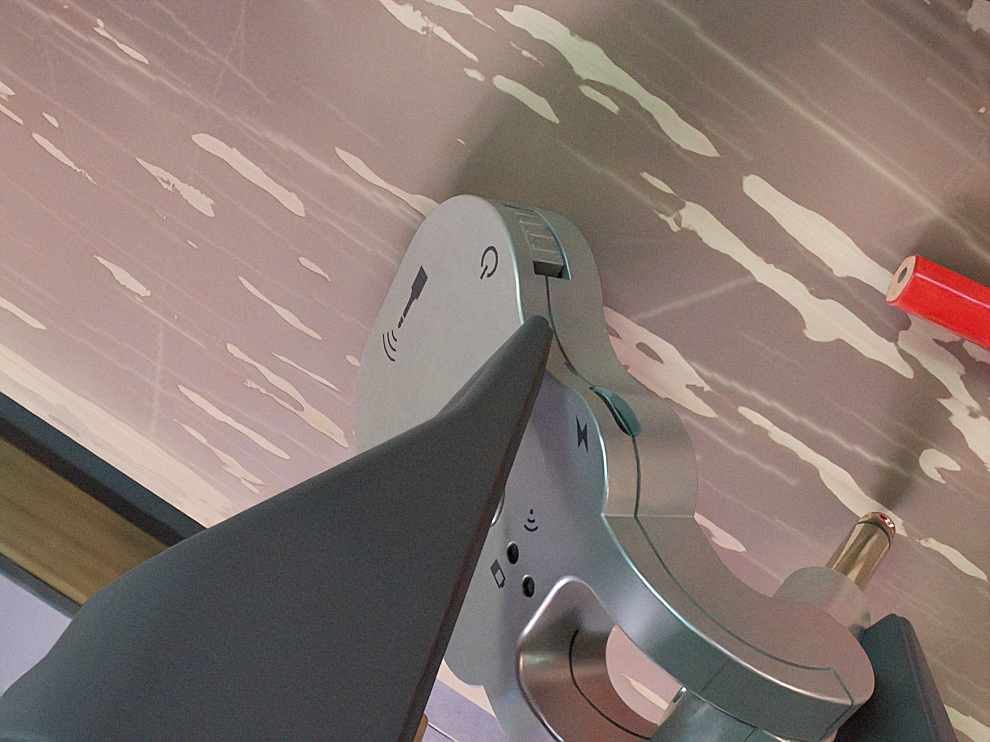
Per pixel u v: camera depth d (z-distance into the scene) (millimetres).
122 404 197
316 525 73
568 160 153
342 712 64
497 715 125
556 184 156
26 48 165
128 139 169
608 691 127
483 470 92
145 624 59
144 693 56
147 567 63
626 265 159
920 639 179
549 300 132
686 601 106
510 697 123
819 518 173
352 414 185
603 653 129
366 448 162
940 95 137
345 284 172
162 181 171
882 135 141
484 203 138
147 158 170
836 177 145
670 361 165
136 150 170
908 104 139
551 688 123
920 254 148
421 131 157
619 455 113
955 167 141
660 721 121
